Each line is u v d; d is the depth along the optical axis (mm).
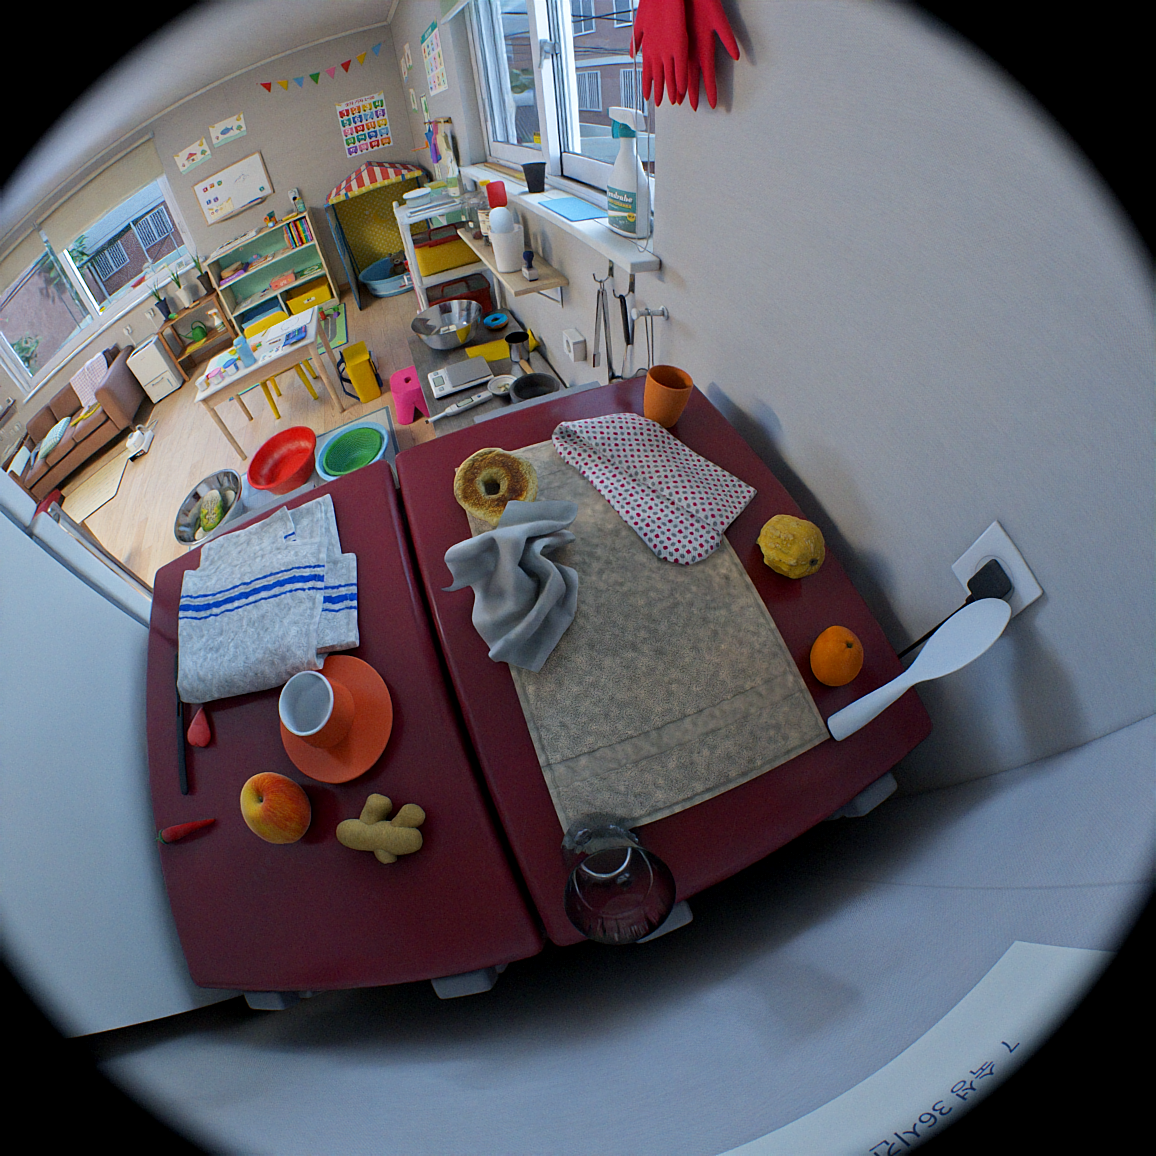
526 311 1547
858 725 353
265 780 340
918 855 300
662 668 433
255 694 446
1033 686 267
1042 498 227
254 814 316
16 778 214
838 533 537
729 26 206
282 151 1912
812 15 139
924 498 373
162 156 1385
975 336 236
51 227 1150
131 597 565
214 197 1921
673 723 406
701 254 547
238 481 1856
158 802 374
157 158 1365
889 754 364
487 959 308
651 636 450
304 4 663
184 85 911
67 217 1199
